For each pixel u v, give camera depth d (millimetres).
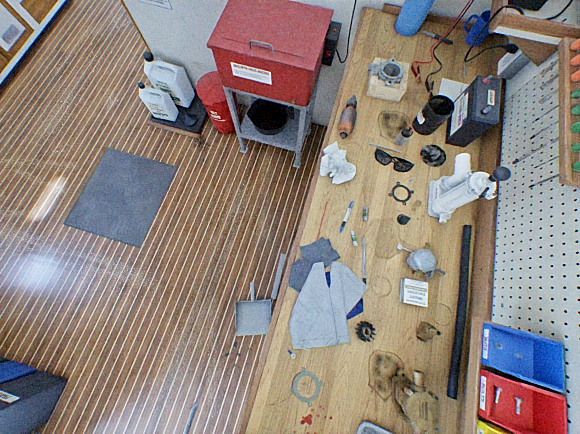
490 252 769
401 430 696
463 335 745
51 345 1561
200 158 1941
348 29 1285
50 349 1555
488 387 511
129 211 1811
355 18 1228
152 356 1546
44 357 1543
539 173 674
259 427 695
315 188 903
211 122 2036
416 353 751
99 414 1460
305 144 1982
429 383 728
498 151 870
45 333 1581
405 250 839
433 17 1118
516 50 868
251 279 1681
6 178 1882
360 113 996
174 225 1786
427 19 1131
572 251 542
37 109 2059
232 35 1109
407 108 1004
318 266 796
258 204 1835
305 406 710
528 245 644
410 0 1001
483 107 816
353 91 1027
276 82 1189
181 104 1991
